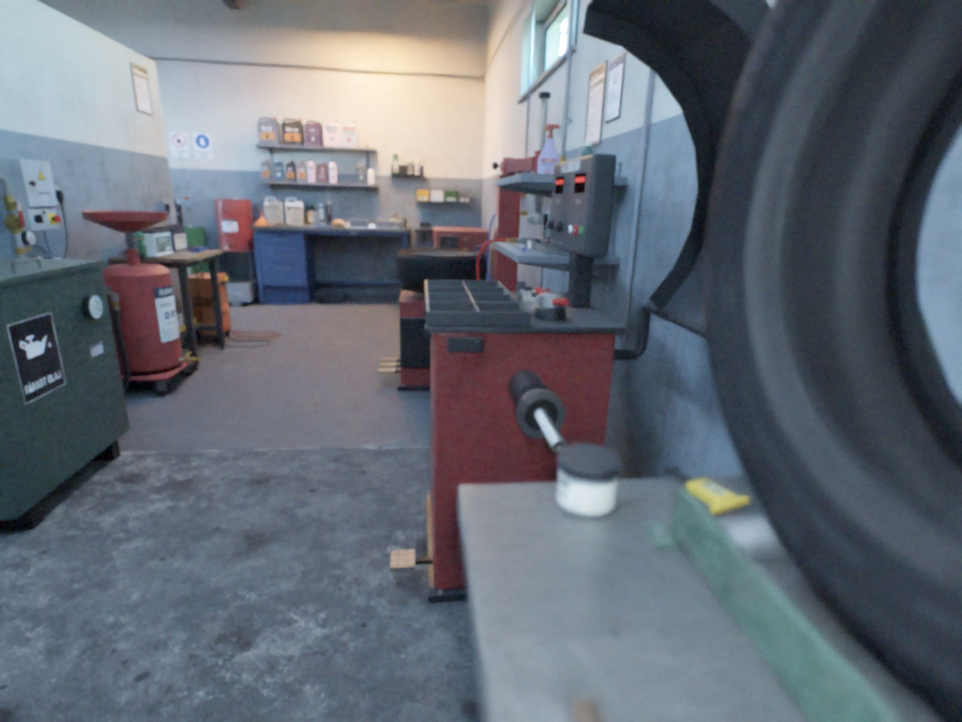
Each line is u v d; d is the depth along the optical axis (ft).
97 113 11.283
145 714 4.289
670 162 5.604
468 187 22.145
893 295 1.793
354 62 20.340
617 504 2.113
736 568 1.503
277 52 19.947
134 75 12.736
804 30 1.389
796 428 1.481
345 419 10.108
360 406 10.760
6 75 8.798
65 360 7.076
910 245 1.647
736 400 1.659
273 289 20.485
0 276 6.171
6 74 8.798
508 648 1.416
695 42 3.789
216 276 13.827
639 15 3.863
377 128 21.096
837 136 1.835
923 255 2.797
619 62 6.950
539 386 4.623
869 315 1.905
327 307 20.306
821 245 1.968
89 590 5.600
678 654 1.413
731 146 1.670
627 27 4.048
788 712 1.259
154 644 4.956
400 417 10.277
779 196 1.574
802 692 1.246
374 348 14.949
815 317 1.974
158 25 19.268
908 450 1.744
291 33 19.824
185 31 19.417
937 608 1.033
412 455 8.766
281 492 7.554
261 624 5.223
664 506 2.109
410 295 11.921
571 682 1.320
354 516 7.039
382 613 5.407
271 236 19.767
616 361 6.778
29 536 6.438
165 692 4.483
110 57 11.774
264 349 14.533
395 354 14.432
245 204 20.241
